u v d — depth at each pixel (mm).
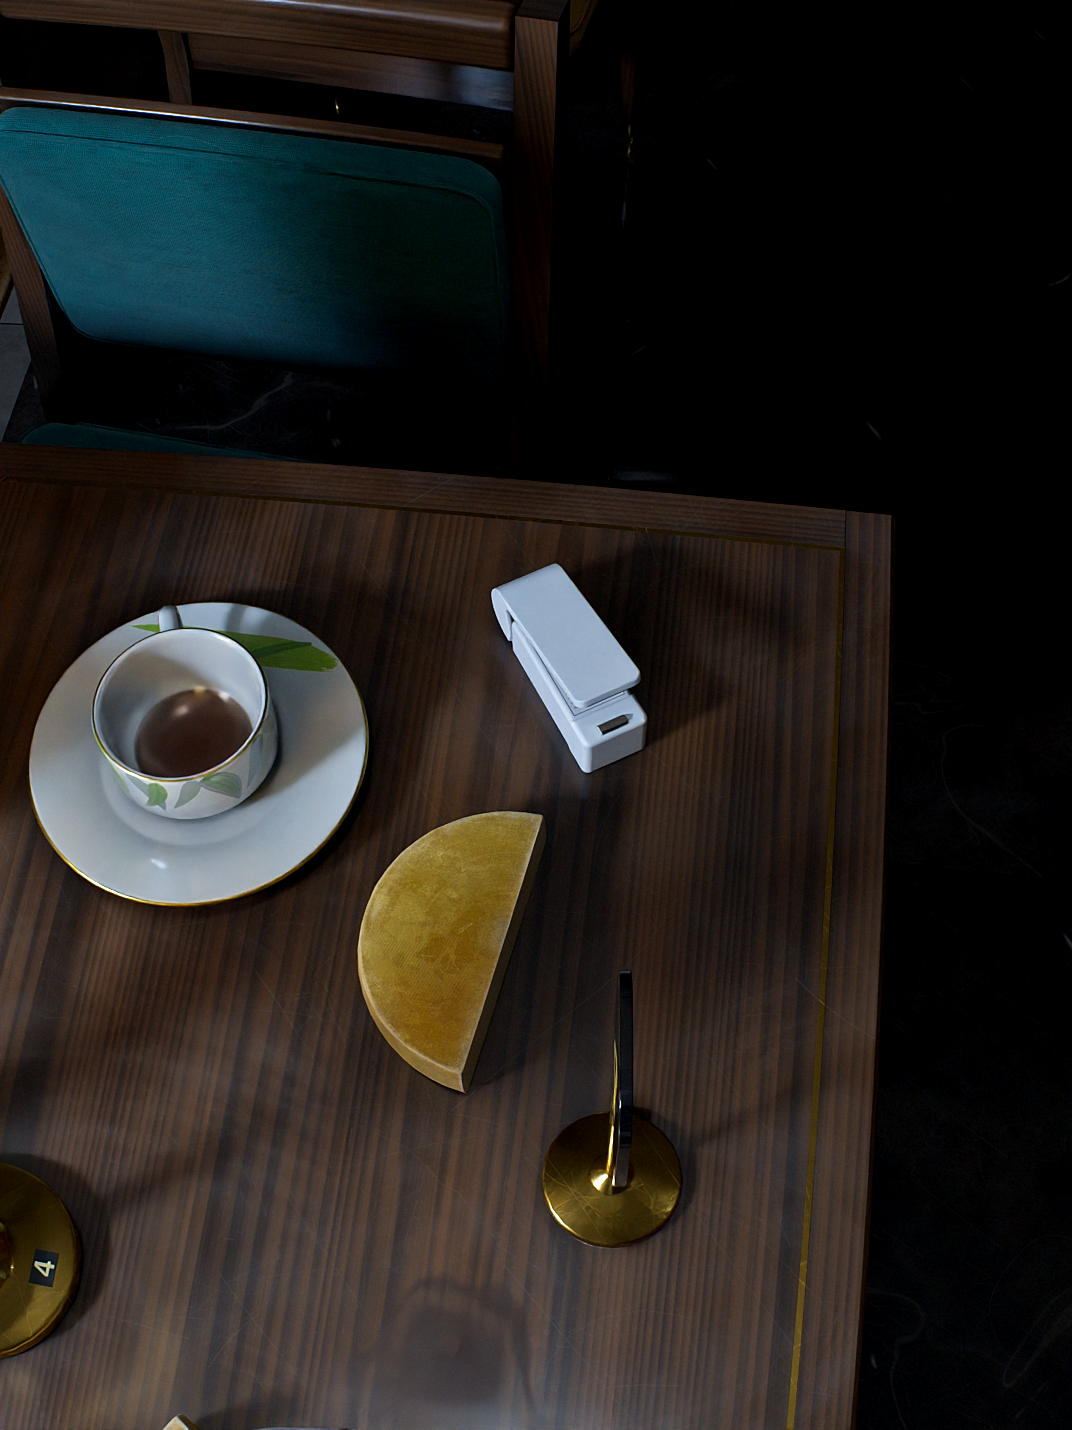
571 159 2169
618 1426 731
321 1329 756
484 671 920
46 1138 802
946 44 2278
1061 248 2079
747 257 2077
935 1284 1479
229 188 1093
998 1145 1539
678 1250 769
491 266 1117
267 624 919
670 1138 795
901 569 1847
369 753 899
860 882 855
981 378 1976
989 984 1616
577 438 1944
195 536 969
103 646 914
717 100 2221
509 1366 746
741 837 869
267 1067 818
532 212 1106
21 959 847
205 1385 744
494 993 819
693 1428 730
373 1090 811
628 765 891
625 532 962
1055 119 2200
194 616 923
